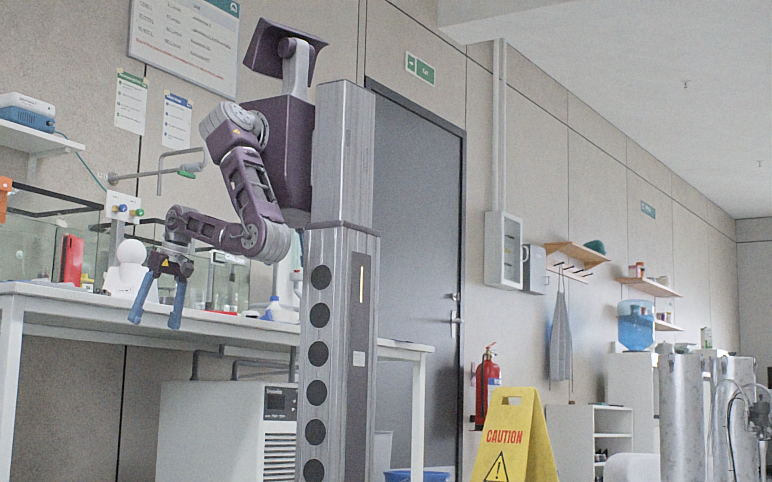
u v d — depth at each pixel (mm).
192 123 3921
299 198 2392
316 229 2362
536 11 5455
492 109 6294
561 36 6432
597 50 6655
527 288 6400
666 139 8668
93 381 3411
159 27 3783
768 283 11575
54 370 3275
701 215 10548
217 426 3291
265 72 2585
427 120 5573
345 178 2373
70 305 2496
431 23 5676
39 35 3315
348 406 2287
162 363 3694
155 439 3638
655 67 6941
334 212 2359
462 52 5992
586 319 7454
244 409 3245
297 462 2286
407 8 5450
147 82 3723
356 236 2376
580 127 7620
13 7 3233
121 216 3154
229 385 3293
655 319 8164
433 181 5574
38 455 3199
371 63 5092
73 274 2671
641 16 6085
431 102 5612
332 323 2300
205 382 3349
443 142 5707
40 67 3309
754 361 3613
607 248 7958
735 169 9606
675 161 9376
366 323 2373
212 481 3265
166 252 2391
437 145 5643
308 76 2671
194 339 3639
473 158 6017
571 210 7342
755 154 9064
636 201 8680
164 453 3390
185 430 3359
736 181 10070
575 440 6522
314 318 2324
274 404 3266
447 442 5509
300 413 2303
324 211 2376
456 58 5914
